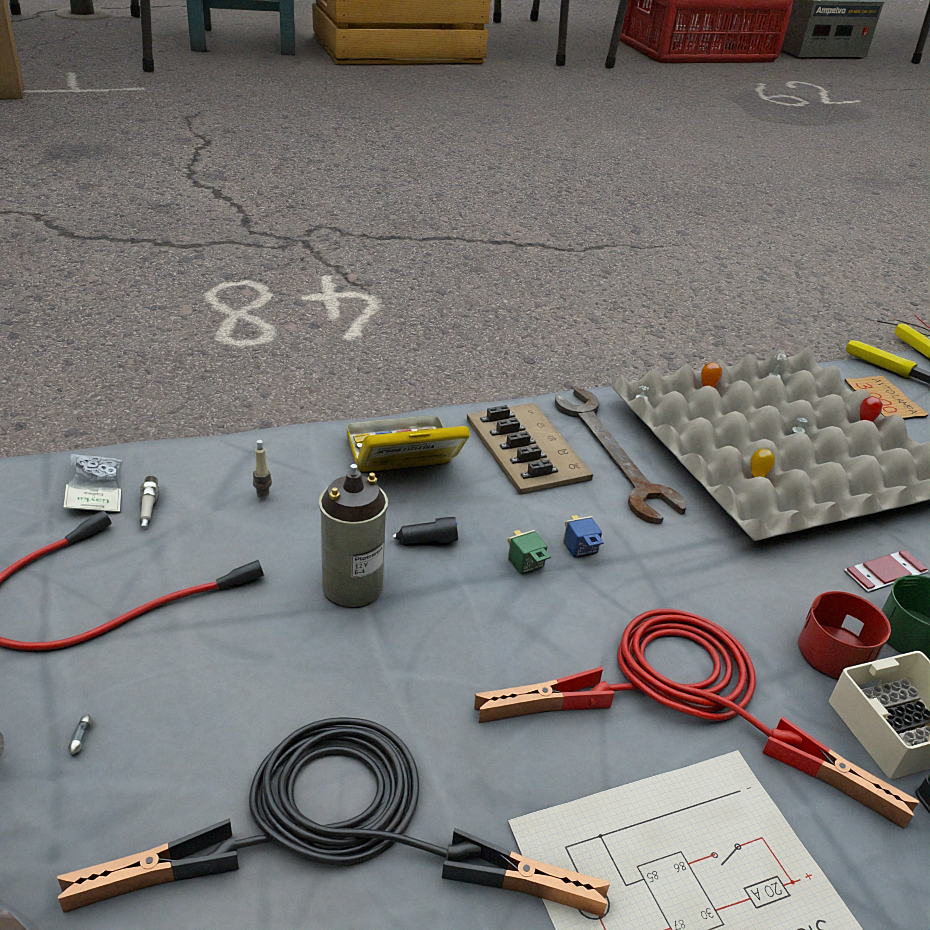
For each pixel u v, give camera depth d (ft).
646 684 2.587
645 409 3.584
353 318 4.245
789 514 3.109
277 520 3.080
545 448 3.479
